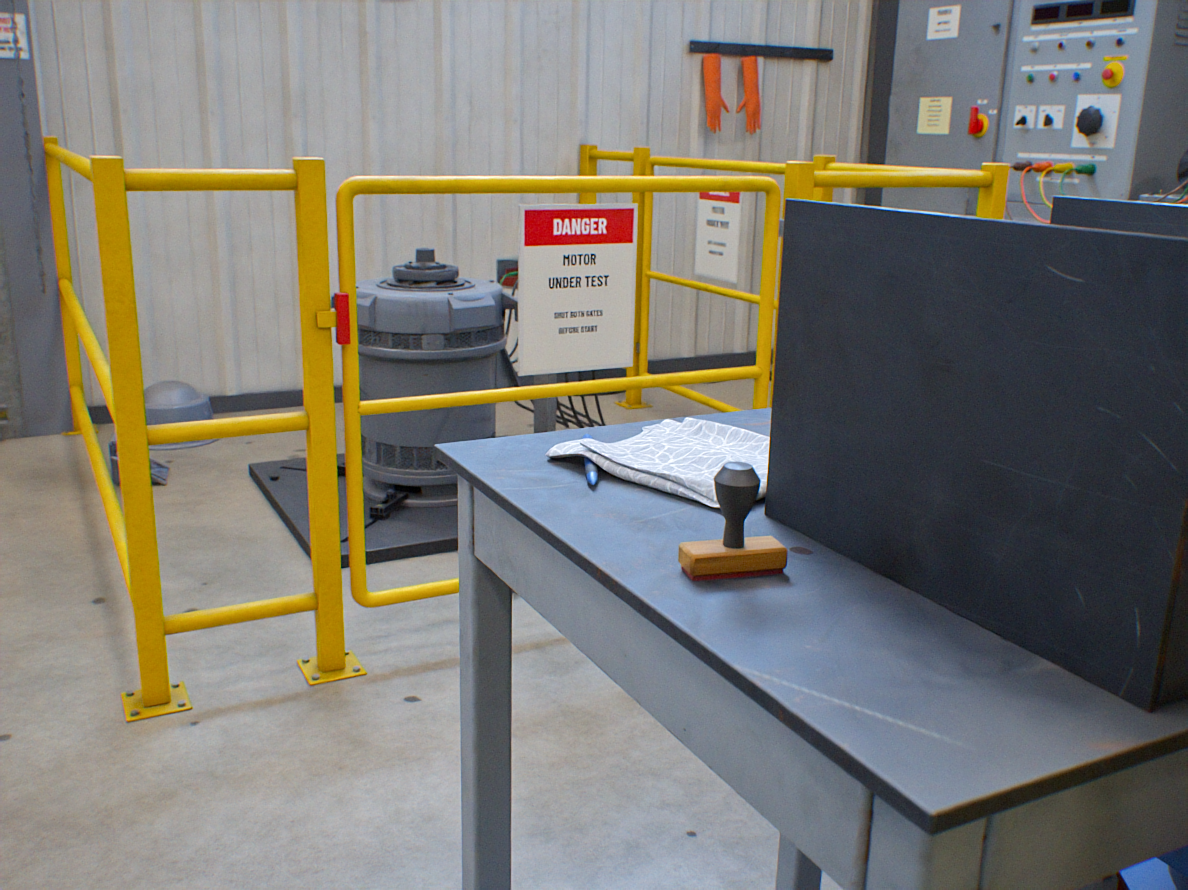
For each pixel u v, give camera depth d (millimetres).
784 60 5245
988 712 554
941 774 499
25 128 3581
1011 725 542
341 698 2262
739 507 701
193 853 1773
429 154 4592
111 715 2179
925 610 671
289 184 2081
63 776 1973
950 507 662
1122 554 560
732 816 1899
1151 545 545
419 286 3200
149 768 2003
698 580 708
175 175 1989
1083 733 536
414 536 3048
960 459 651
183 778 1975
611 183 2381
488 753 1044
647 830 1856
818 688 574
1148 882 1490
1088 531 576
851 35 5379
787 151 5376
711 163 3996
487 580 997
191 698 2249
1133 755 526
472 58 4574
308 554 2989
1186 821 590
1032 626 616
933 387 664
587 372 5157
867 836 533
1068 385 578
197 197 4231
